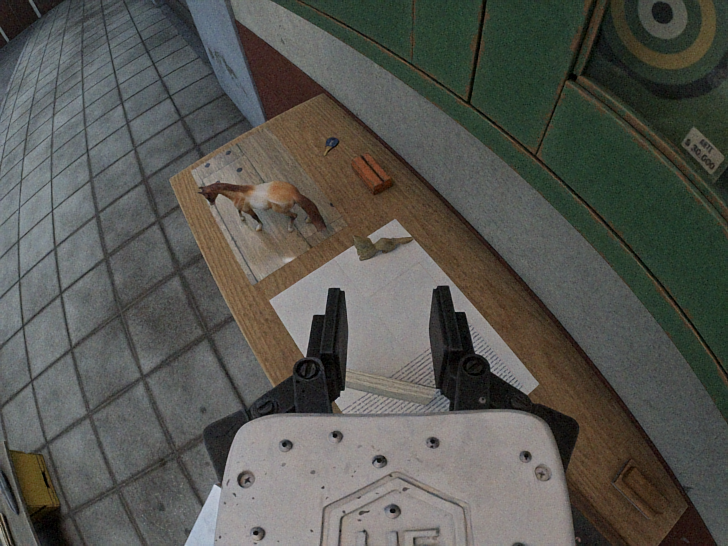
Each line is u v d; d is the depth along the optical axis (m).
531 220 0.539
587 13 0.112
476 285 0.665
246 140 0.881
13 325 1.673
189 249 1.790
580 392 0.558
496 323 0.630
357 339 0.637
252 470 0.090
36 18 5.542
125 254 1.817
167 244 1.818
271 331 0.655
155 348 1.563
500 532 0.072
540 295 0.626
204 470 1.309
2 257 1.937
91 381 1.500
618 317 0.460
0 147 2.683
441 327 0.146
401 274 0.686
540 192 0.210
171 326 1.607
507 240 0.630
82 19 4.208
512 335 0.617
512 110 0.190
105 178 2.121
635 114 0.127
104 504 1.223
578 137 0.160
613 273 0.431
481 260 0.686
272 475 0.089
